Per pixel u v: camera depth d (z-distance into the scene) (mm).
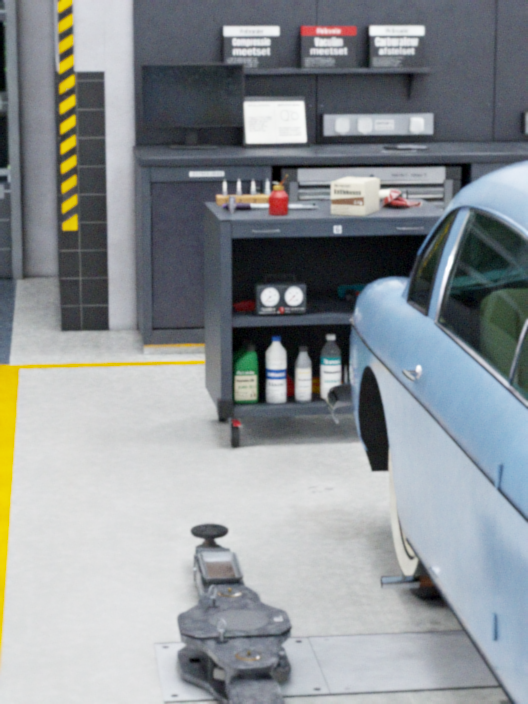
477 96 9781
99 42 9512
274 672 4740
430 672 4939
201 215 9083
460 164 9430
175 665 4992
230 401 7266
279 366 7349
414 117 9698
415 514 4843
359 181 7276
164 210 9057
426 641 5172
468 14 9687
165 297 9144
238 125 9424
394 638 5197
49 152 11479
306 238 7770
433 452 4571
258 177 9068
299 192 9121
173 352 9199
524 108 9824
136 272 9758
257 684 4587
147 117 9344
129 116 9607
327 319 7279
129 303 9806
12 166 11361
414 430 4806
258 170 9061
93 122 9591
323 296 7752
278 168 9209
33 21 11307
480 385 4266
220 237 7140
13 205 11410
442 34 9692
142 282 9140
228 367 7248
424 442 4679
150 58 9538
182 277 9134
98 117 9589
